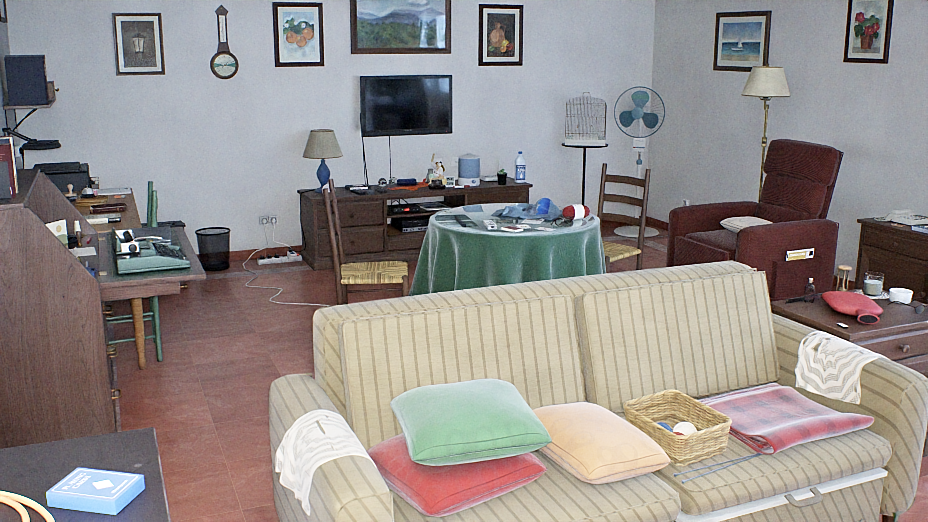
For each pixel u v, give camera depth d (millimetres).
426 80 6930
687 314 3046
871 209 5722
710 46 7090
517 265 4319
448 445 2198
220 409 4010
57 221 3310
